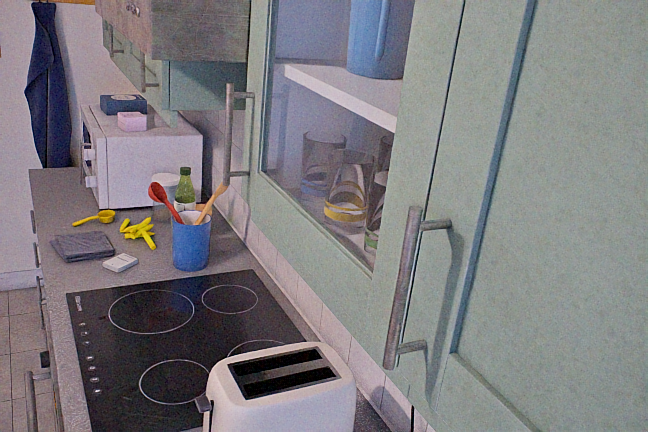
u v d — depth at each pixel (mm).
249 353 1133
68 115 2953
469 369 534
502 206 487
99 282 1676
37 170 2406
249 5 922
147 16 886
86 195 2227
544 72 437
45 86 2859
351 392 1090
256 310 1615
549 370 457
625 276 393
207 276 1756
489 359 516
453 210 529
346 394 1081
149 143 2074
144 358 1381
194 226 1724
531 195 458
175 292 1657
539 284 459
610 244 400
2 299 3168
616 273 398
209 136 2265
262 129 931
